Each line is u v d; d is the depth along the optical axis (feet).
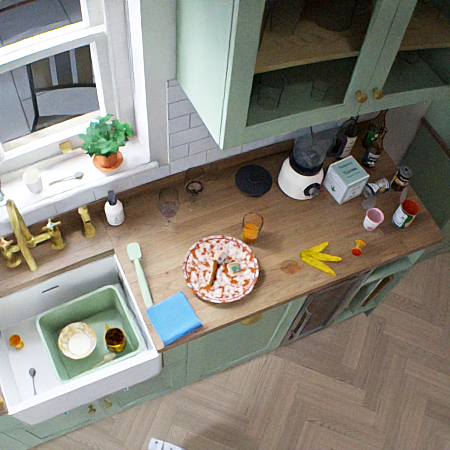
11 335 6.541
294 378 8.581
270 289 5.831
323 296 7.331
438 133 6.759
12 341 6.402
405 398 8.475
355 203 6.249
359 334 8.851
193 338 5.703
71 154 5.716
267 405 8.428
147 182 6.064
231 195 6.247
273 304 5.772
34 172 5.486
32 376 6.335
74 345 6.432
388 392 8.509
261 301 5.781
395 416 8.371
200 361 7.020
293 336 8.163
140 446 8.190
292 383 8.553
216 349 6.892
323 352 8.736
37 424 6.620
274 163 6.429
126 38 4.420
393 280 7.628
